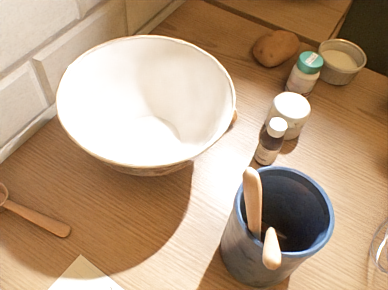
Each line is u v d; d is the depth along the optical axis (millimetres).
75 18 533
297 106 559
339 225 514
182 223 500
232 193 532
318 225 390
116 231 487
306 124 620
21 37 463
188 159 423
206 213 511
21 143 555
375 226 517
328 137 607
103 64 538
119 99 578
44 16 480
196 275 460
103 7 582
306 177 392
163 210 509
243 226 353
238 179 547
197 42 728
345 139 607
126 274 455
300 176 396
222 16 785
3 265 451
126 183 530
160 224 497
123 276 453
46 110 580
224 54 712
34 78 521
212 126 524
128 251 472
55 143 563
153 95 593
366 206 535
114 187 525
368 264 483
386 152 596
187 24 760
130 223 495
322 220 383
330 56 697
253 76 681
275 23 800
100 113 553
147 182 534
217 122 507
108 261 463
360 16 1144
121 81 571
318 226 390
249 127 608
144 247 476
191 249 479
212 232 495
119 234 484
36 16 468
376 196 546
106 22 602
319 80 687
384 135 618
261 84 670
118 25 636
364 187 554
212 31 752
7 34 442
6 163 536
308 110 560
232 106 472
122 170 454
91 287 442
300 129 581
